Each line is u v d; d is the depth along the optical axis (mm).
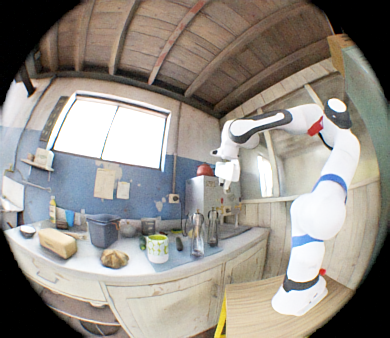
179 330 175
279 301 120
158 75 947
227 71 900
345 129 132
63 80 416
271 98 876
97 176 645
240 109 1230
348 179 114
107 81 758
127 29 350
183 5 233
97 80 688
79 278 118
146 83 920
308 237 182
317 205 136
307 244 170
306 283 95
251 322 88
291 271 158
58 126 486
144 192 831
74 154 585
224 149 513
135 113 1104
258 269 596
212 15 328
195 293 320
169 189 952
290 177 2789
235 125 391
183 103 1252
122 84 856
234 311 156
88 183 597
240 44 515
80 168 575
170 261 363
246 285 288
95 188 620
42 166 295
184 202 1000
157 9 239
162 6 218
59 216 377
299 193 2456
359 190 194
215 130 1449
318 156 2055
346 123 119
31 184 219
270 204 812
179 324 201
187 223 944
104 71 690
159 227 807
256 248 616
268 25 263
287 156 2967
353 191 241
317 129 255
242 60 741
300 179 2499
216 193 847
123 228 552
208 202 789
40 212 262
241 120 384
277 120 312
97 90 694
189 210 892
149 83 931
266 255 693
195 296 314
